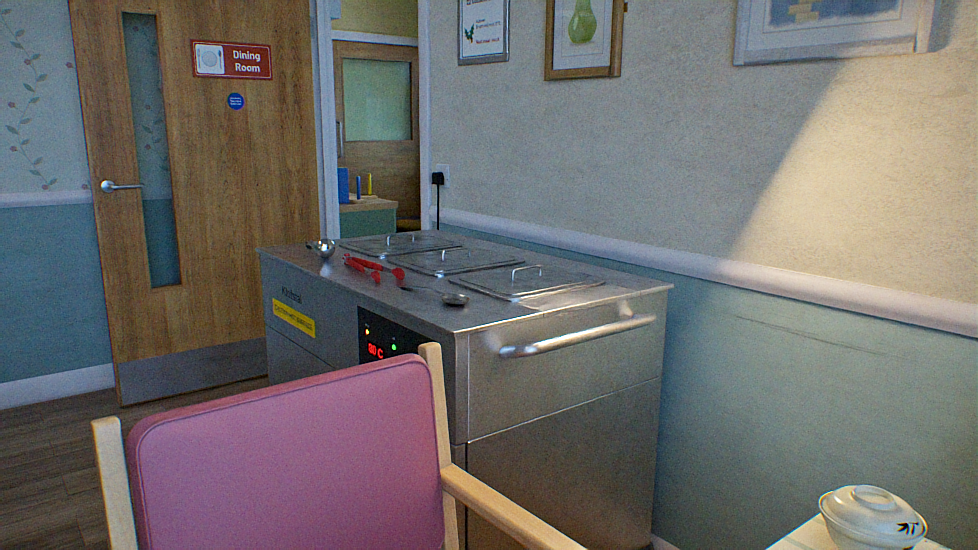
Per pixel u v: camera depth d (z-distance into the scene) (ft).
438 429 3.960
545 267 5.925
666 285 5.441
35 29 9.538
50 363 10.409
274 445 3.239
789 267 5.089
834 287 4.797
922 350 4.448
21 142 9.678
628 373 5.397
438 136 8.473
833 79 4.661
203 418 3.063
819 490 5.139
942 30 4.125
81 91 9.111
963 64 4.064
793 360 5.163
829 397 4.981
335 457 3.428
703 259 5.632
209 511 3.068
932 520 4.540
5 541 6.979
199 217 10.331
